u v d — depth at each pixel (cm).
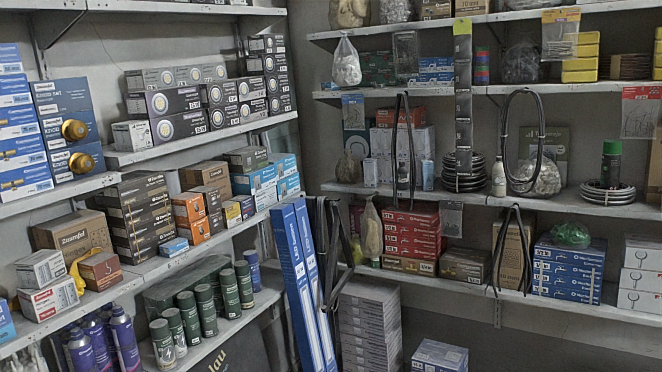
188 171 188.6
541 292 199.0
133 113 155.6
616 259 204.5
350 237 274.7
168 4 151.8
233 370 216.3
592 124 194.8
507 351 243.8
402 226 225.0
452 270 218.3
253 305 204.5
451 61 194.0
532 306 230.2
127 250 157.9
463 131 187.5
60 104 129.7
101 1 132.0
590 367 223.7
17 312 133.2
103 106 167.0
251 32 217.5
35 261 126.4
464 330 253.4
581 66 167.0
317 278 223.2
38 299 125.4
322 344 225.4
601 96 190.3
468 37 176.9
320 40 226.8
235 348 218.5
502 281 207.7
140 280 150.5
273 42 202.2
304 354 219.6
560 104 198.9
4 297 143.1
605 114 191.4
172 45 190.9
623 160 192.6
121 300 179.2
